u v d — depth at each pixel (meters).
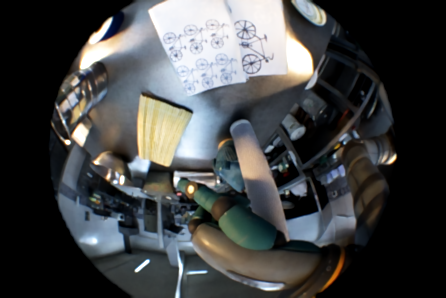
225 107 0.197
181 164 0.356
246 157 0.158
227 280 1.020
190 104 0.178
